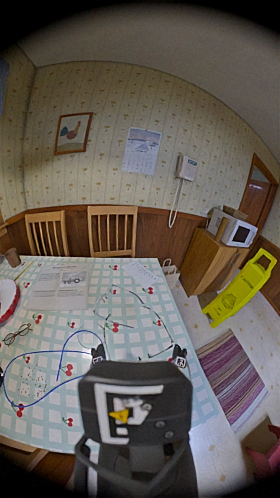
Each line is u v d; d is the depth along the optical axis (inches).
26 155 13.33
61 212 22.83
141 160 28.66
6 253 10.98
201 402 4.32
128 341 10.57
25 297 9.69
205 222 48.49
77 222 35.46
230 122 19.70
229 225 34.57
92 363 4.18
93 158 24.32
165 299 17.06
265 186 49.17
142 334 11.70
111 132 20.33
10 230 17.68
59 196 27.69
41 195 24.54
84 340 9.10
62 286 14.25
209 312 42.41
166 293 18.14
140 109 16.55
